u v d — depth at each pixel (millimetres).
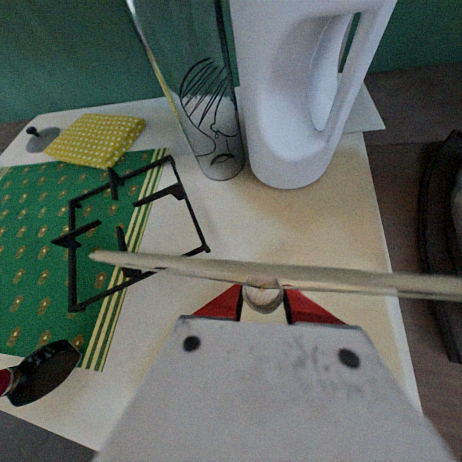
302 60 147
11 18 386
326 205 236
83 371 209
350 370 55
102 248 277
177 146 340
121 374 199
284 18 102
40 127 495
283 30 107
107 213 307
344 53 361
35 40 416
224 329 74
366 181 245
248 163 293
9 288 280
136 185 322
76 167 381
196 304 215
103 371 204
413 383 160
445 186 227
